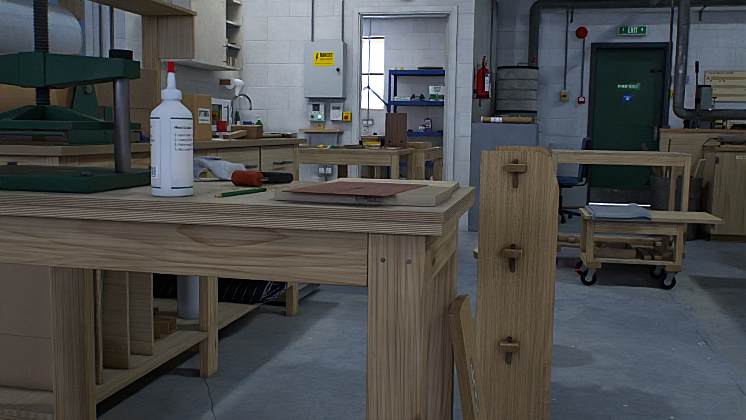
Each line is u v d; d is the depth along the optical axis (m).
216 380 2.837
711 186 6.690
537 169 2.099
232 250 1.197
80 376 1.748
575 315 3.931
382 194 1.135
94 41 5.472
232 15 6.709
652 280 4.895
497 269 2.152
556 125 9.834
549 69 9.784
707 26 9.313
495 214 2.138
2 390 2.185
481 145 7.007
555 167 5.165
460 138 7.042
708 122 7.225
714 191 6.618
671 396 2.744
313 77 7.165
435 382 1.559
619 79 9.769
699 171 6.638
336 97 7.137
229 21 6.467
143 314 2.530
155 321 2.795
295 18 7.282
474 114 7.302
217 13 6.200
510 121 6.956
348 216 1.116
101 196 1.226
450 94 7.010
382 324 1.152
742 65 9.269
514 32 9.836
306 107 7.345
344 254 1.156
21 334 2.216
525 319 2.148
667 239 4.897
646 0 9.180
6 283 2.236
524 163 2.106
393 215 1.101
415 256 1.130
